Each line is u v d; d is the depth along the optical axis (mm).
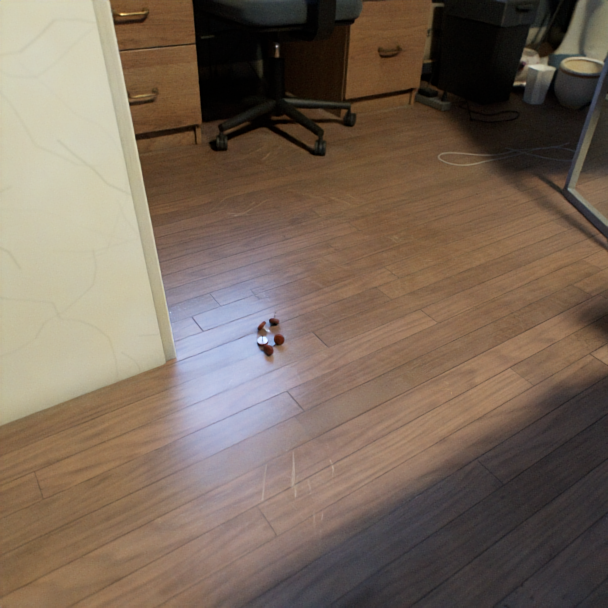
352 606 693
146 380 997
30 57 726
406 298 1232
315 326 1140
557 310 1217
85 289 890
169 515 784
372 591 709
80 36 748
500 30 2236
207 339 1094
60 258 849
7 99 730
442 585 719
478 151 1975
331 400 974
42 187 795
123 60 1630
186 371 1019
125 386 983
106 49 777
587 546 770
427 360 1069
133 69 1659
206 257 1337
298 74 2356
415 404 974
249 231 1448
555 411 974
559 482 854
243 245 1389
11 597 686
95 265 884
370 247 1405
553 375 1048
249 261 1330
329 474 850
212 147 1909
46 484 817
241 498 810
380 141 2018
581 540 777
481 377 1036
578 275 1336
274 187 1669
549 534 783
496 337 1133
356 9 1747
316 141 1858
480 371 1049
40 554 732
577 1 3143
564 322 1183
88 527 765
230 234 1431
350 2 1728
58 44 738
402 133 2096
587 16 3117
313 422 932
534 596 712
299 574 723
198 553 741
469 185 1735
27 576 708
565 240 1473
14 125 746
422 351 1089
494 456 889
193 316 1151
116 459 857
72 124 785
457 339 1123
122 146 841
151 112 1754
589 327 1172
